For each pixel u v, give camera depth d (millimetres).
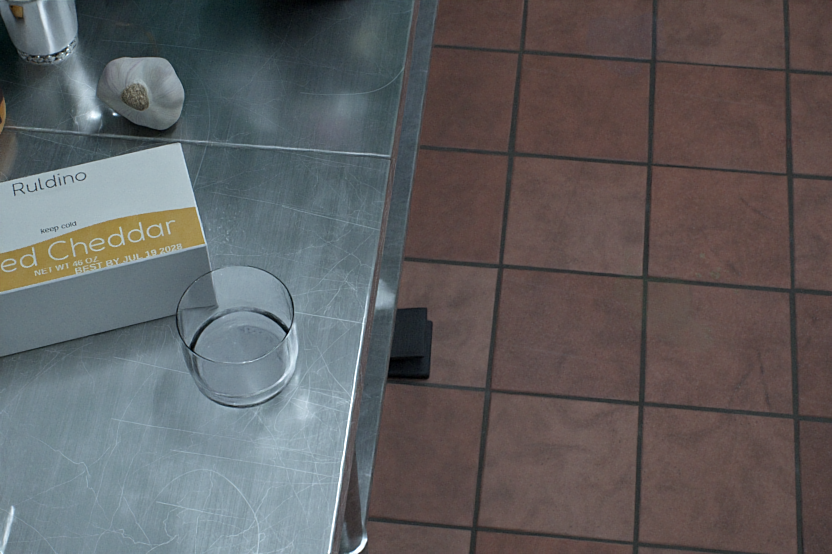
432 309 2363
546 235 2435
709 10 2688
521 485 2199
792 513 2170
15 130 1380
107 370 1242
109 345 1255
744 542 2147
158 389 1232
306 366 1241
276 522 1167
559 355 2315
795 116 2558
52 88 1404
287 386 1231
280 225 1317
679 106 2573
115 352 1251
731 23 2671
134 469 1193
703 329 2337
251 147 1365
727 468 2209
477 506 2184
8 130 1379
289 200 1331
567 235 2435
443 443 2237
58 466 1196
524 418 2257
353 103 1389
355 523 1844
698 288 2377
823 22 2670
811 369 2296
